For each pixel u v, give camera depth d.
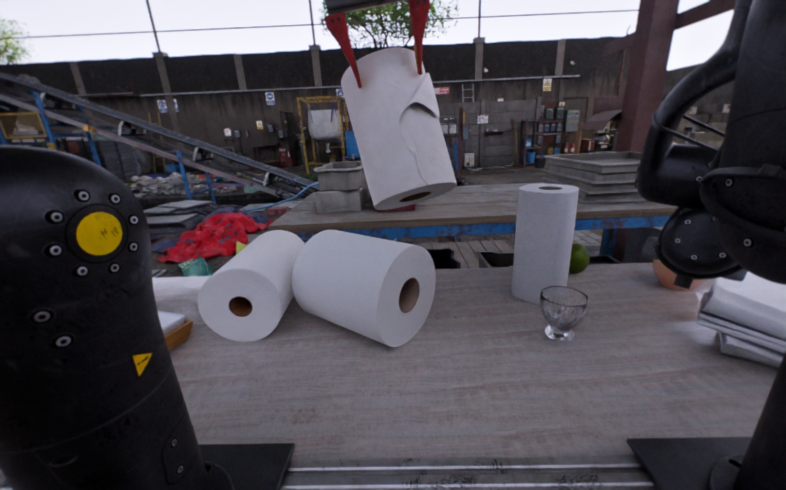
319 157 12.895
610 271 0.822
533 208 0.637
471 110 9.538
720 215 0.196
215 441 0.409
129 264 0.202
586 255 0.783
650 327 0.594
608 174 0.926
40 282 0.163
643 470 0.328
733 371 0.484
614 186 0.945
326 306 0.566
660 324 0.601
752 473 0.264
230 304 0.584
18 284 0.157
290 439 0.407
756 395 0.441
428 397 0.461
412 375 0.504
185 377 0.521
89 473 0.200
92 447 0.198
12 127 6.237
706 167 0.375
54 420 0.184
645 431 0.397
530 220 0.647
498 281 0.795
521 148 9.840
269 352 0.572
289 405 0.458
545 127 12.633
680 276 0.462
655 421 0.409
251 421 0.435
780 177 0.164
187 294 0.800
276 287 0.575
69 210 0.168
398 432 0.410
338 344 0.586
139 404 0.215
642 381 0.473
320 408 0.451
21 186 0.156
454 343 0.574
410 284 0.596
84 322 0.183
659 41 1.332
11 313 0.160
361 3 0.427
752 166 0.184
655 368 0.496
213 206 5.155
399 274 0.529
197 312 0.715
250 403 0.465
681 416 0.415
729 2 1.104
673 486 0.301
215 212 4.475
